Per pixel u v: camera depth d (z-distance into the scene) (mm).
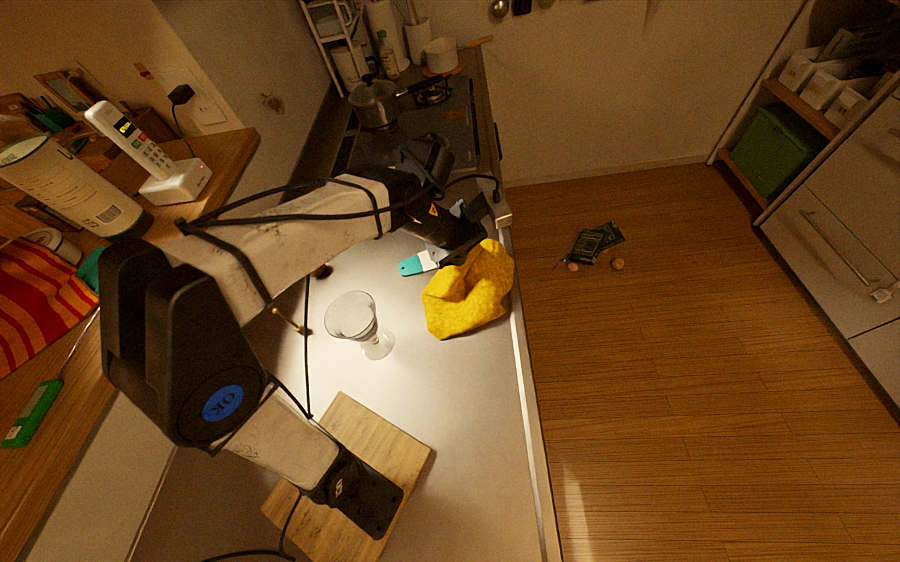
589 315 1488
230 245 206
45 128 1633
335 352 651
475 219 468
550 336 1462
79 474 423
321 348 662
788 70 1392
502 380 564
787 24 1342
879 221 1065
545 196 1969
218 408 210
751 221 1627
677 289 1488
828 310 1253
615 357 1362
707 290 1461
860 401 1138
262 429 278
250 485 536
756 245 1547
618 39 1385
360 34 1362
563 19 1324
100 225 549
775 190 1505
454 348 613
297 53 1067
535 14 1309
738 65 1474
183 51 650
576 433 1228
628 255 1635
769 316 1352
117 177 753
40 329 503
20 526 352
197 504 533
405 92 1000
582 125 1719
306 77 1111
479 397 555
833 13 1311
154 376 183
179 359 178
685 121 1703
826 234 1234
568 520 1087
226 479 548
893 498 989
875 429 1088
